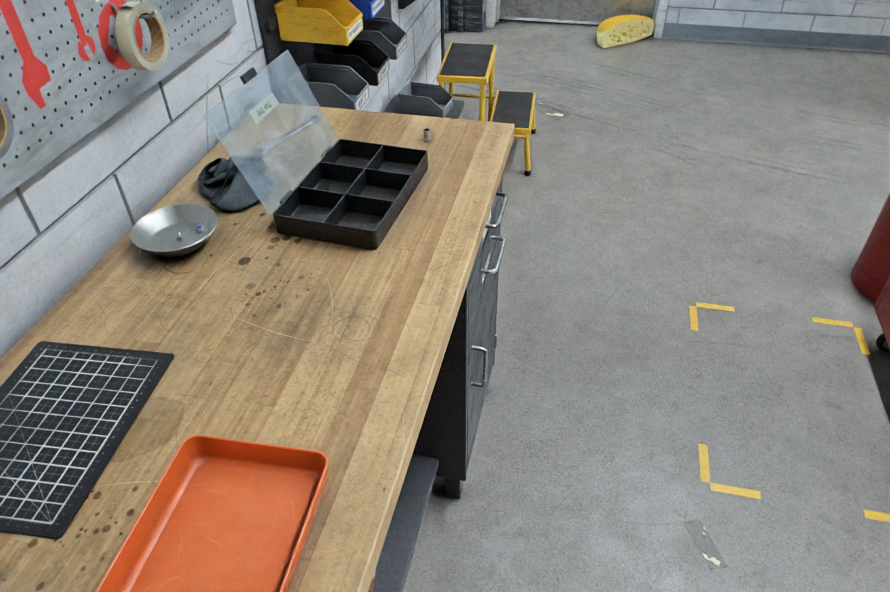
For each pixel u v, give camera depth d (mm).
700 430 1996
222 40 1502
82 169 1139
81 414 915
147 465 855
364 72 1944
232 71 1571
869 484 1848
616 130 3448
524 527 1766
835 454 1924
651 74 3979
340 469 846
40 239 1071
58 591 732
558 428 2009
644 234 2754
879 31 4114
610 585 1644
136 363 987
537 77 3971
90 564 755
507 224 2823
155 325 1054
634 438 1977
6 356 1007
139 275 1150
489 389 2130
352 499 813
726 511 1792
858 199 2927
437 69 3508
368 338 1024
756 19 4224
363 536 776
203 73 1448
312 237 1216
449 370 1475
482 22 4554
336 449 869
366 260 1172
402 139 1508
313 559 755
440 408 1566
